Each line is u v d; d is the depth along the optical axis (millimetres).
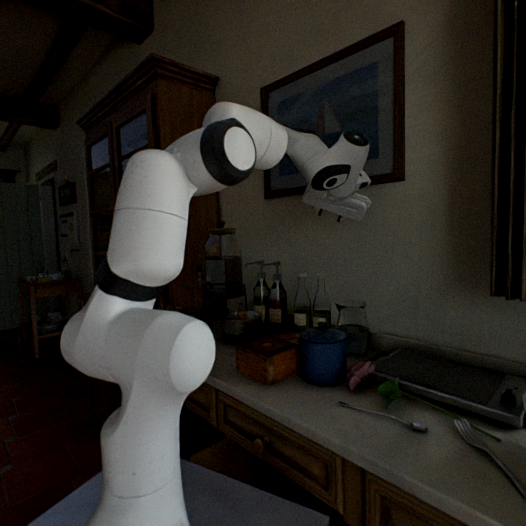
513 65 736
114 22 2030
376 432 677
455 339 974
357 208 1003
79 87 3270
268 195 1463
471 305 937
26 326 3702
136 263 457
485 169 891
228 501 613
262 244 1538
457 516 501
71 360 483
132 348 423
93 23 2035
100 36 2545
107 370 446
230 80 1621
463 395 742
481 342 926
